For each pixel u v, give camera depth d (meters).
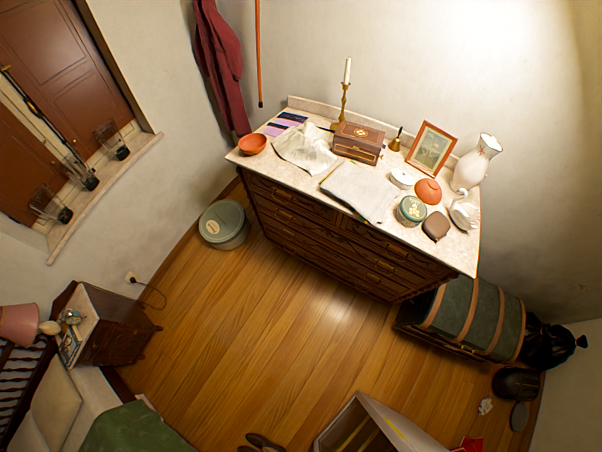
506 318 0.776
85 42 0.370
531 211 0.616
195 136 1.192
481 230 0.912
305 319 1.296
